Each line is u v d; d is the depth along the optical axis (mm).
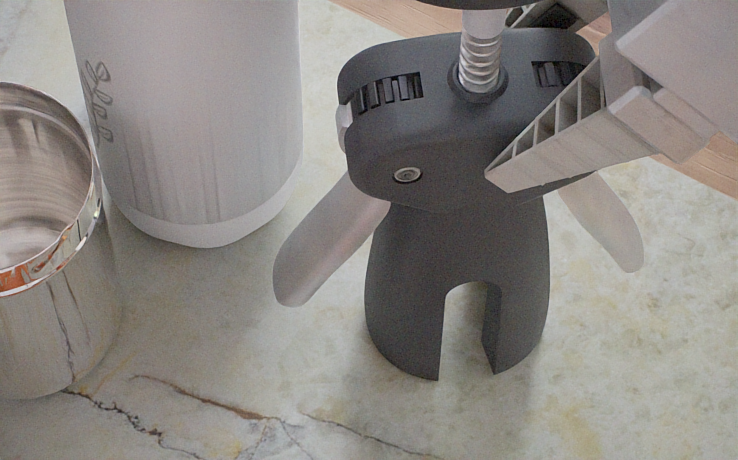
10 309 551
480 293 630
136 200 607
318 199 648
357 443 602
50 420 605
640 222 644
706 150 661
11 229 638
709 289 631
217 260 635
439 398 610
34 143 593
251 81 553
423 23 688
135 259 635
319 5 690
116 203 625
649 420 607
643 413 608
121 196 614
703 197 649
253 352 618
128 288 630
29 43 680
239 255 637
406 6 692
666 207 647
